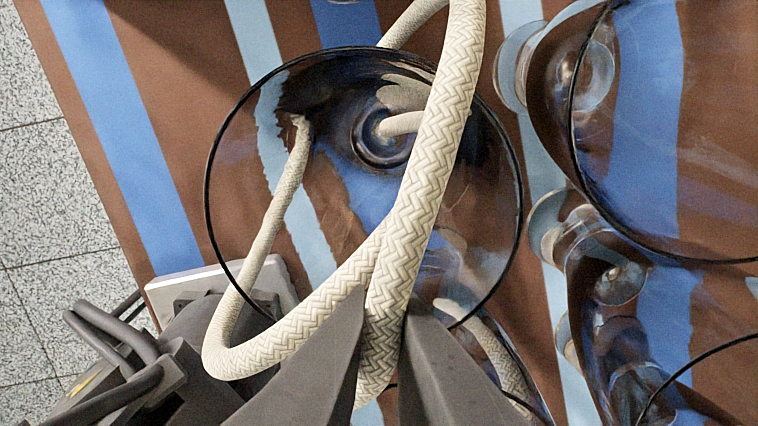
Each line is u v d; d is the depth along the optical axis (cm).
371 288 8.9
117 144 26.7
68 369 130.5
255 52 25.0
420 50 24.6
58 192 115.6
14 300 124.8
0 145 112.7
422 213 8.3
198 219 27.8
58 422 12.5
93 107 26.1
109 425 14.6
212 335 14.7
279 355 10.8
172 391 16.2
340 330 8.1
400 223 8.4
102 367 18.6
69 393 18.6
